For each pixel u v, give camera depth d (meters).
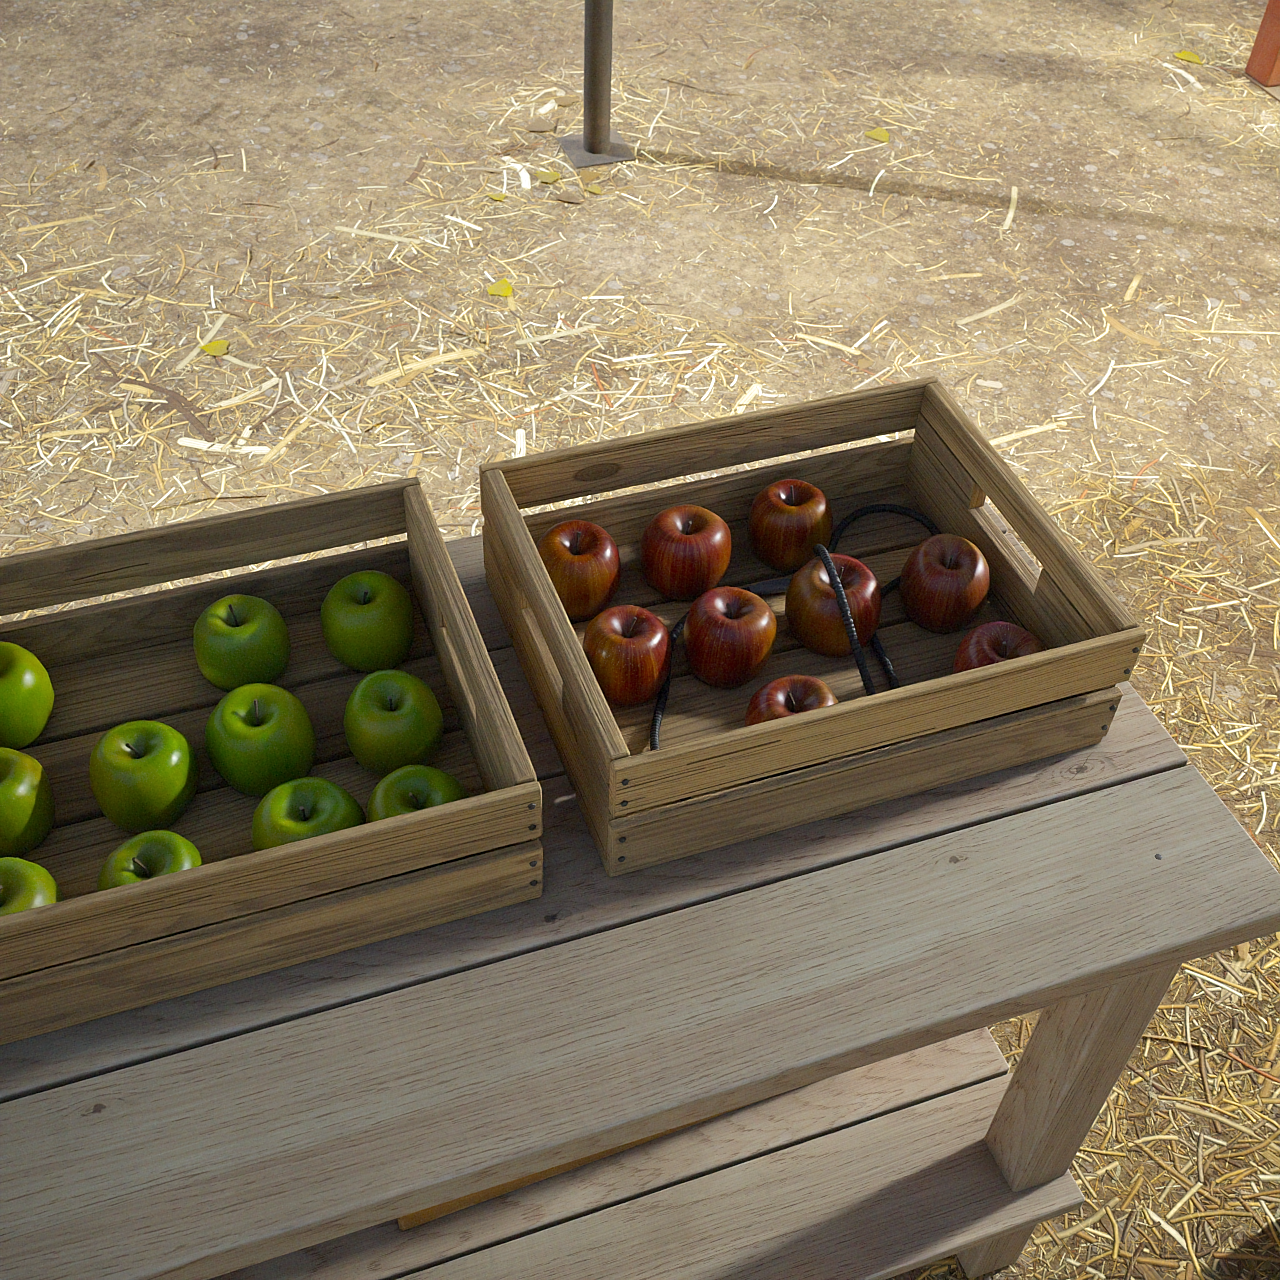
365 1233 1.378
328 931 1.006
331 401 2.615
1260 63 3.584
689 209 3.112
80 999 0.965
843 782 1.095
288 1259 1.359
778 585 1.275
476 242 2.995
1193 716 2.158
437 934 1.047
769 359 2.745
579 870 1.089
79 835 1.082
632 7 3.805
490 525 1.218
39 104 3.342
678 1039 0.996
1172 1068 1.764
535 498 1.244
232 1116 0.948
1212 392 2.717
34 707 1.112
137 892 0.911
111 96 3.379
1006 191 3.208
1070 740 1.165
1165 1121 1.717
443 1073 0.973
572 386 2.668
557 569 1.208
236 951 0.986
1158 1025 1.804
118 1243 0.890
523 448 2.540
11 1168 0.920
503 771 1.014
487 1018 1.002
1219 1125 1.715
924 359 2.761
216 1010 1.000
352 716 1.092
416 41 3.627
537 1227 1.389
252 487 2.446
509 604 1.216
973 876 1.096
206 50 3.557
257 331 2.755
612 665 1.142
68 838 1.080
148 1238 0.892
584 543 1.230
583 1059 0.983
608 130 3.233
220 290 2.846
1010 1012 1.044
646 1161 1.435
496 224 3.046
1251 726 2.148
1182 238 3.094
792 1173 1.431
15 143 3.207
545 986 1.021
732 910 1.069
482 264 2.939
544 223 3.055
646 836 1.056
